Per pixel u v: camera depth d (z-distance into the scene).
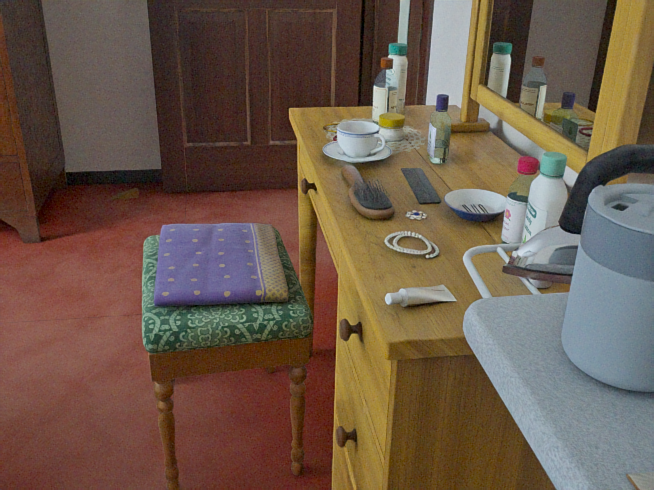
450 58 1.928
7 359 1.973
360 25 3.027
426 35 2.088
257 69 2.952
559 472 0.414
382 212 1.112
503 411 0.906
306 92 3.031
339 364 1.276
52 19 2.896
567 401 0.460
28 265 2.488
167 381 1.396
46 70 2.889
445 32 1.959
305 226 1.822
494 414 0.905
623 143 0.982
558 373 0.488
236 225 1.690
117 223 2.833
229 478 1.578
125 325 2.145
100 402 1.810
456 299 0.896
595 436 0.429
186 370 1.392
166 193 3.140
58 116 3.054
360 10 2.912
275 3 2.848
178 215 2.919
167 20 2.811
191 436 1.701
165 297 1.368
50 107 2.927
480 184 1.279
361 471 1.109
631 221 0.438
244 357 1.409
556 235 0.642
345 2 2.888
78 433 1.702
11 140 2.479
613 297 0.443
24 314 2.191
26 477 1.568
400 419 0.884
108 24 2.938
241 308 1.399
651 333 0.440
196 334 1.348
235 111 3.019
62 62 2.975
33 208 2.596
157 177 3.254
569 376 0.485
